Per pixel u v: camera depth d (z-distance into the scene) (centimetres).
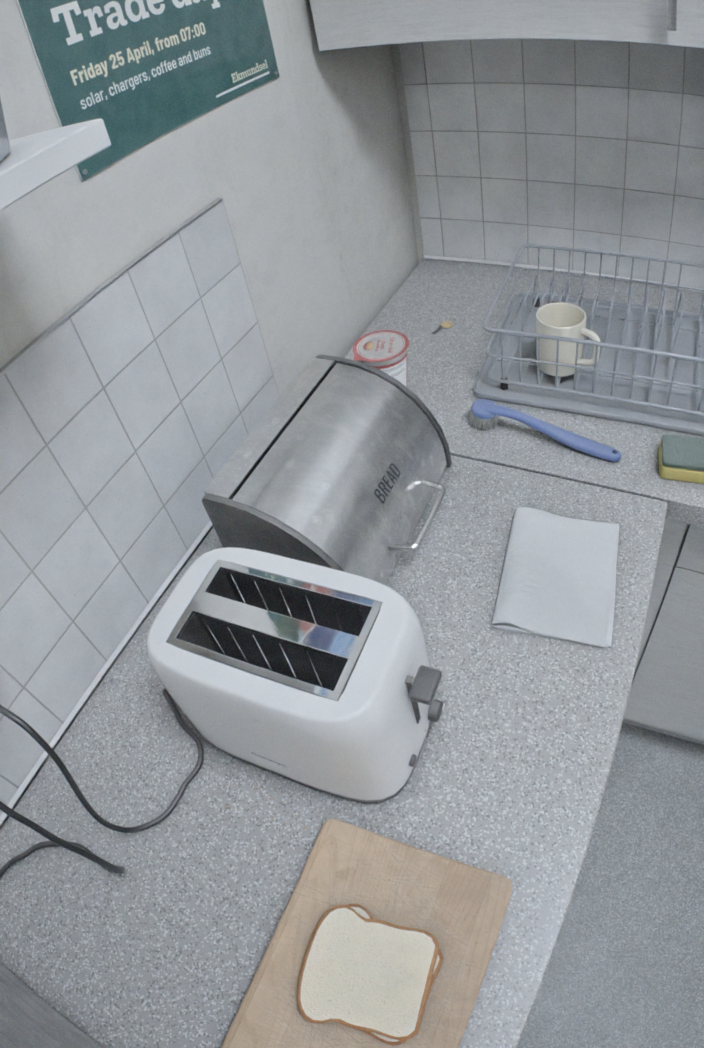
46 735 72.7
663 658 116.8
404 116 120.9
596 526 82.7
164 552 87.2
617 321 114.5
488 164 120.5
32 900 60.2
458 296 129.1
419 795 63.6
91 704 77.1
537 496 88.7
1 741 66.2
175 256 75.4
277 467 76.7
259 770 68.2
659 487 86.0
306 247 102.8
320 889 56.7
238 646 61.9
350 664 54.0
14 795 69.0
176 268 76.2
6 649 65.1
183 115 70.0
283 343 103.7
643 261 120.5
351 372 87.7
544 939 51.7
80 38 53.5
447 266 139.1
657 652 116.3
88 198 62.0
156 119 66.4
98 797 68.2
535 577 78.5
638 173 107.9
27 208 55.7
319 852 59.2
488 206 127.6
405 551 86.0
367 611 58.6
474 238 134.7
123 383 73.1
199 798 66.8
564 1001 112.2
